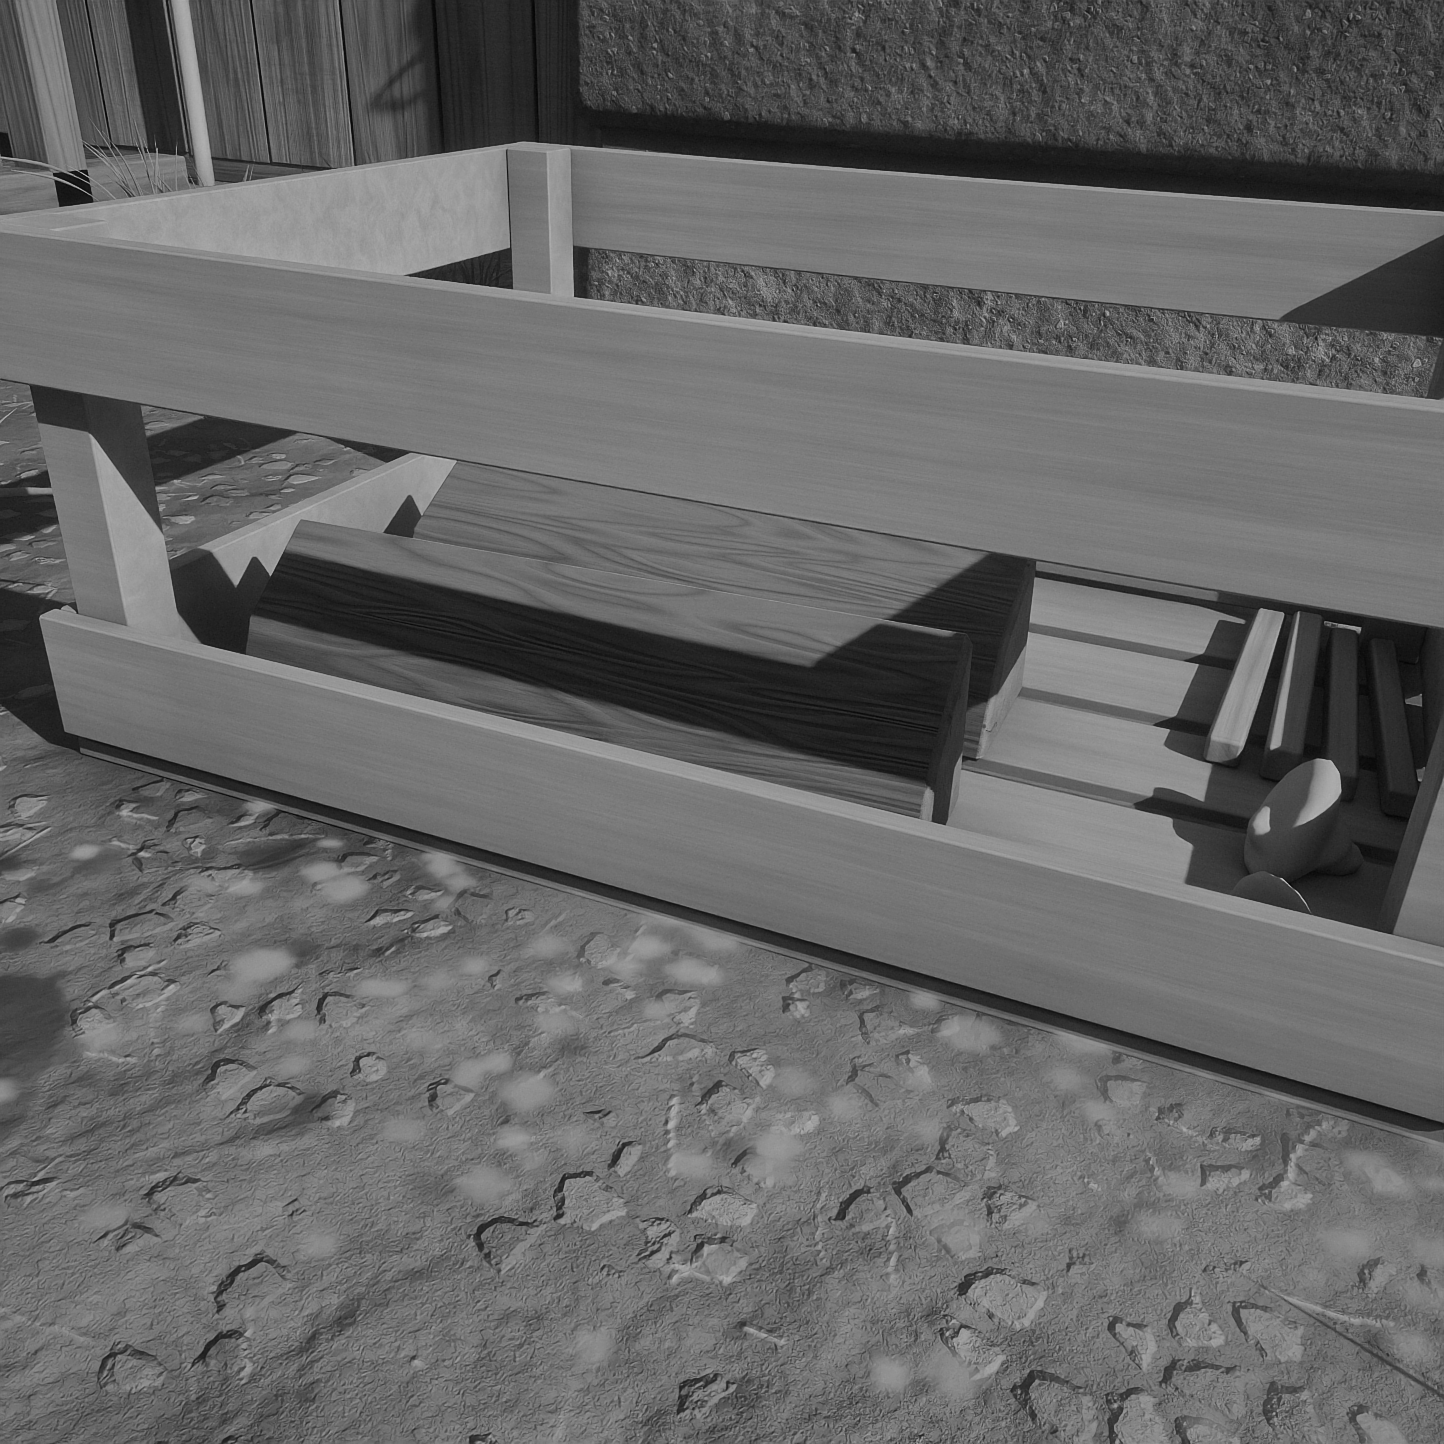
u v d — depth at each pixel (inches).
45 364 17.83
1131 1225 13.77
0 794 20.25
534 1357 12.23
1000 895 15.46
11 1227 13.34
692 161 27.41
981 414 13.21
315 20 72.92
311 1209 13.62
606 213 28.60
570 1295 12.82
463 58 70.52
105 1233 13.30
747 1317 12.66
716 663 19.07
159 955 17.05
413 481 27.30
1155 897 14.69
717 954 17.40
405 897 18.28
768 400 14.03
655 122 32.62
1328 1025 14.52
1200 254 24.47
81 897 18.07
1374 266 23.50
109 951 17.09
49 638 20.13
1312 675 23.18
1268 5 26.55
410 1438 11.53
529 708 19.65
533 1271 13.04
